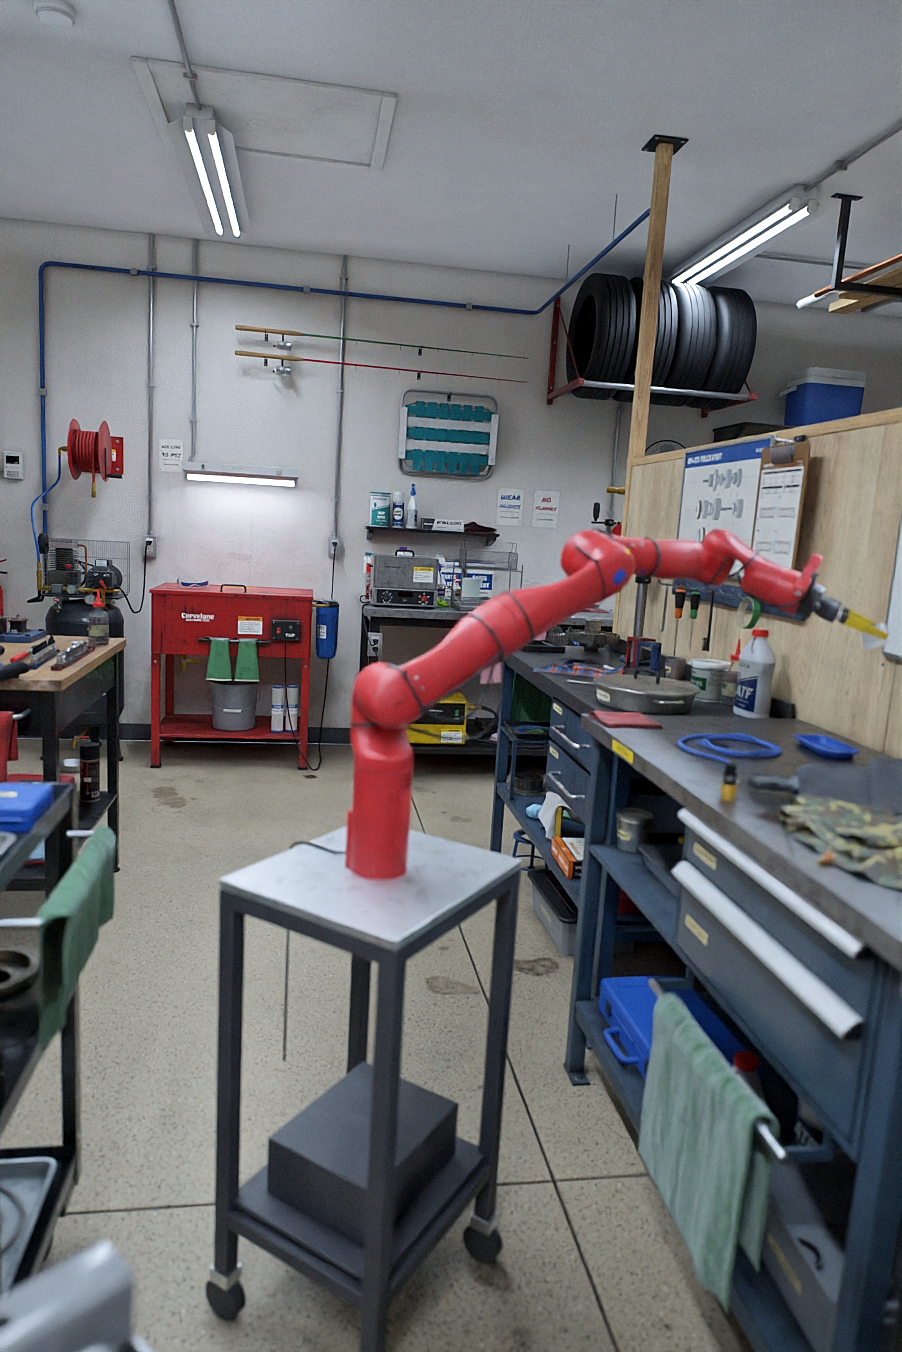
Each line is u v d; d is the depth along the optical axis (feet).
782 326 17.251
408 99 9.838
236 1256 4.750
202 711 16.749
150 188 13.023
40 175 12.768
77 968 3.933
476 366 16.450
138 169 12.324
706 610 8.913
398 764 4.399
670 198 12.226
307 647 14.963
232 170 11.567
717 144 10.491
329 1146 4.637
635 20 8.085
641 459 10.770
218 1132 4.592
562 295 16.476
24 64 9.566
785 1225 4.241
